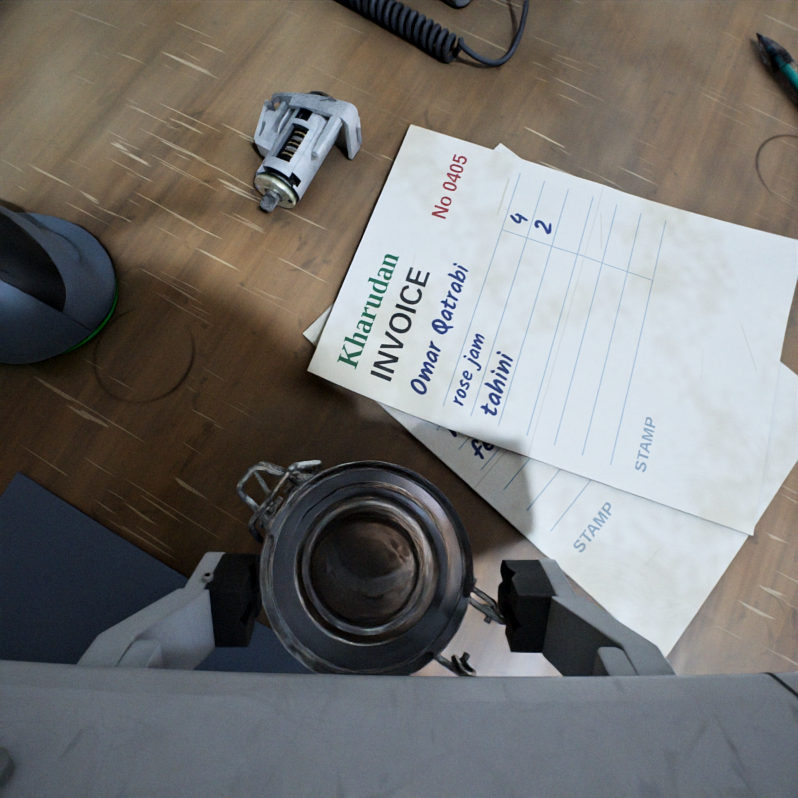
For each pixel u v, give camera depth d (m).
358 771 0.064
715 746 0.068
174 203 0.236
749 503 0.203
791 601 0.198
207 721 0.070
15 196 0.235
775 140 0.256
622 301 0.224
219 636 0.116
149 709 0.071
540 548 0.198
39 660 0.184
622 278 0.227
